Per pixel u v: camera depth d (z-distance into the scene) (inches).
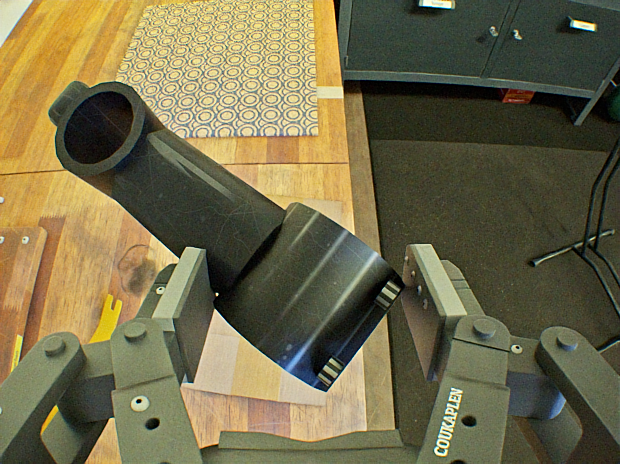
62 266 18.46
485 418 2.38
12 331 16.13
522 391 3.27
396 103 68.79
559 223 57.92
